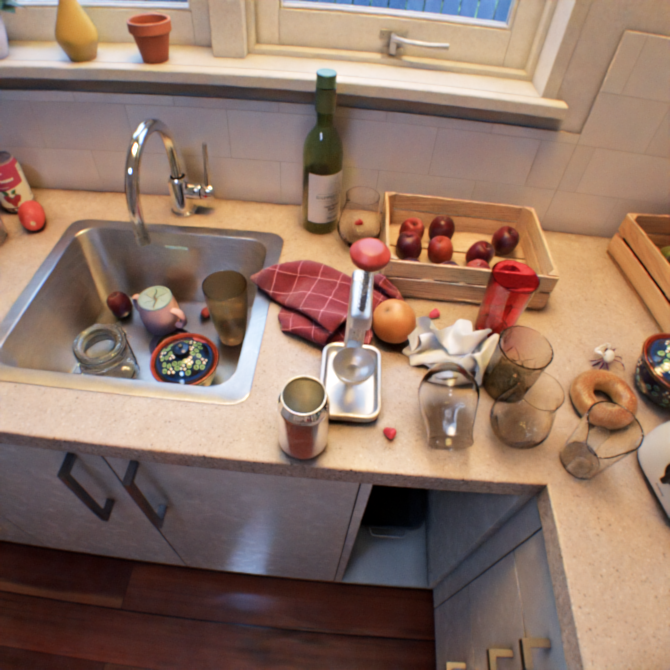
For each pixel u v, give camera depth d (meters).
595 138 0.821
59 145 0.907
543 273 0.812
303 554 1.008
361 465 0.614
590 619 0.500
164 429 0.630
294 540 0.930
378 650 1.219
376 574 1.196
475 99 0.769
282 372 0.704
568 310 0.829
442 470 0.615
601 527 0.572
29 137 0.895
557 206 0.939
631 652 0.479
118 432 0.622
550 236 0.975
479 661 0.811
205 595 1.284
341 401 0.665
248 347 0.728
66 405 0.643
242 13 0.758
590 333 0.795
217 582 1.309
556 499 0.595
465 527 0.935
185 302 1.037
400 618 1.274
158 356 0.851
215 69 0.773
